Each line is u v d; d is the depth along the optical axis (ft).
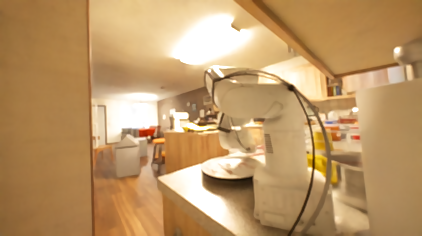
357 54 1.993
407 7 1.119
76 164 2.450
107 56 8.224
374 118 0.503
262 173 0.965
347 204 0.940
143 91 18.174
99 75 11.381
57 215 2.265
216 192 1.173
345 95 7.150
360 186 0.869
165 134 8.334
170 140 7.868
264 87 0.871
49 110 2.287
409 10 1.154
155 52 8.023
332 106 8.303
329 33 1.432
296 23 1.250
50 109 2.295
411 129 0.421
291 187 0.761
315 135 2.157
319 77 7.868
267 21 1.098
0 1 2.047
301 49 1.601
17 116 2.075
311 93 8.158
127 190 6.929
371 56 2.091
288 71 9.044
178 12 5.125
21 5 2.172
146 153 13.793
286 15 1.143
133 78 12.586
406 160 0.432
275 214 0.763
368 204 0.564
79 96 2.537
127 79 12.793
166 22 5.616
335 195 1.031
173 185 1.336
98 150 11.750
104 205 5.752
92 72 10.648
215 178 1.269
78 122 2.504
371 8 1.111
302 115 0.893
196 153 6.072
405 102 0.429
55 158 2.293
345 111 7.898
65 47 2.461
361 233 0.670
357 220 0.798
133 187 7.218
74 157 2.440
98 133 21.540
